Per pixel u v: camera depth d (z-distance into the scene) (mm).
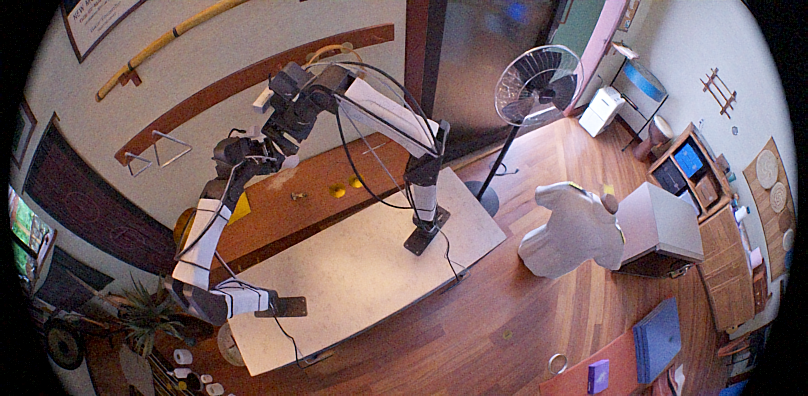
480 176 1778
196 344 1057
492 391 1041
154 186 648
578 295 1312
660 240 929
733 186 817
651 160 1988
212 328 1128
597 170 1857
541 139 2006
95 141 331
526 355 1142
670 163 1510
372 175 991
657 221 995
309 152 1031
